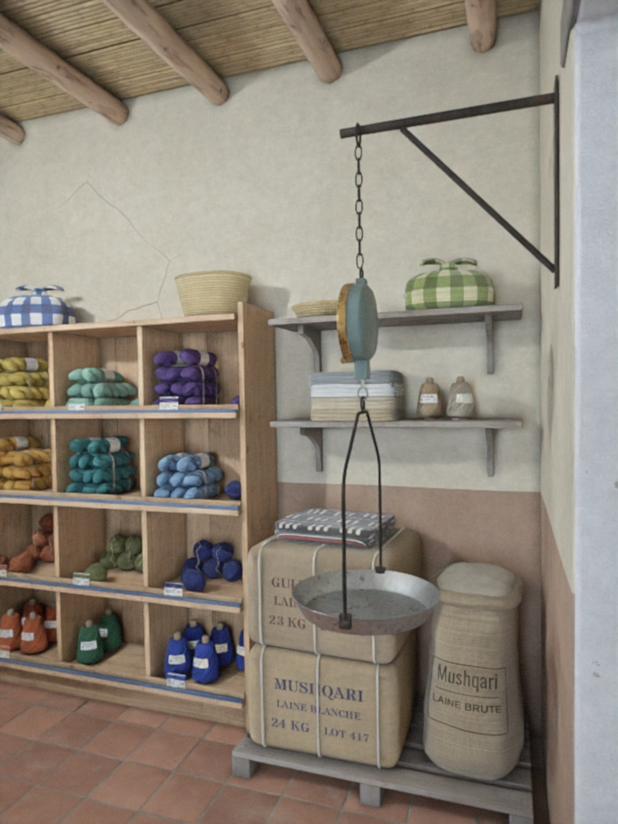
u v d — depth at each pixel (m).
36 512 3.192
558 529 1.486
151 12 2.142
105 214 2.992
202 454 2.644
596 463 1.131
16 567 2.850
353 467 2.608
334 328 2.548
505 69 2.341
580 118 1.120
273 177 2.683
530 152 2.322
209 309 2.488
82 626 2.792
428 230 2.463
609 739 1.141
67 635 2.780
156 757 2.277
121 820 1.940
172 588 2.513
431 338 2.475
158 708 2.611
